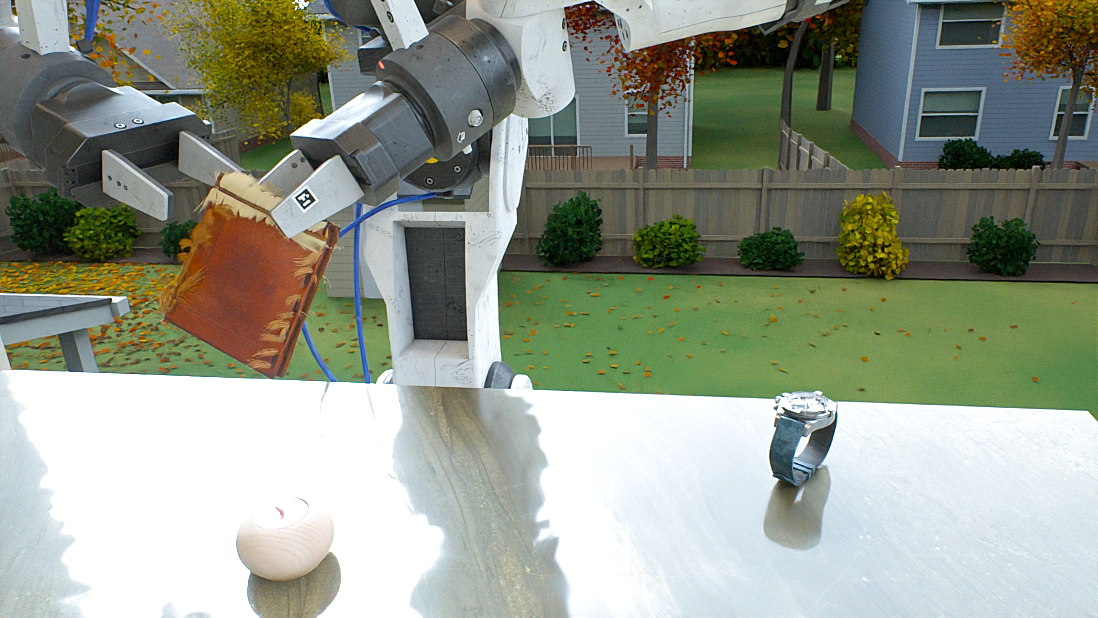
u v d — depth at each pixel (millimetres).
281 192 603
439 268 939
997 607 546
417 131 570
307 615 563
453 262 934
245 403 860
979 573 577
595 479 704
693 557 604
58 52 598
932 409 794
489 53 592
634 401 832
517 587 581
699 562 599
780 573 585
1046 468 694
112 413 850
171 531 658
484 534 639
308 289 554
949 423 769
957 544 607
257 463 749
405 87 582
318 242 549
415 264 942
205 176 615
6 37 597
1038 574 574
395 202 890
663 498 675
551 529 642
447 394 862
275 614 565
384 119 555
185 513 680
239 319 565
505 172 883
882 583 571
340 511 675
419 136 572
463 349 939
